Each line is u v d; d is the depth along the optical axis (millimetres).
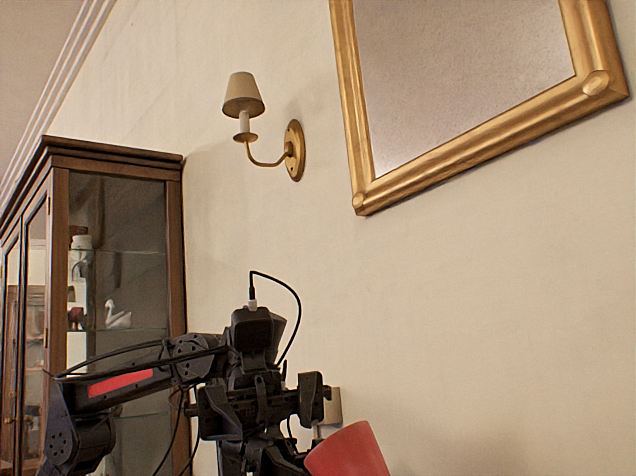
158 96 2405
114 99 2939
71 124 3711
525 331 925
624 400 792
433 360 1079
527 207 936
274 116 1616
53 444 862
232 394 689
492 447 961
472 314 1012
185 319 2028
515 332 939
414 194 1148
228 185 1822
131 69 2736
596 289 835
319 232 1404
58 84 3839
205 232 1939
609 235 824
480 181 1017
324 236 1386
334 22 1343
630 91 813
